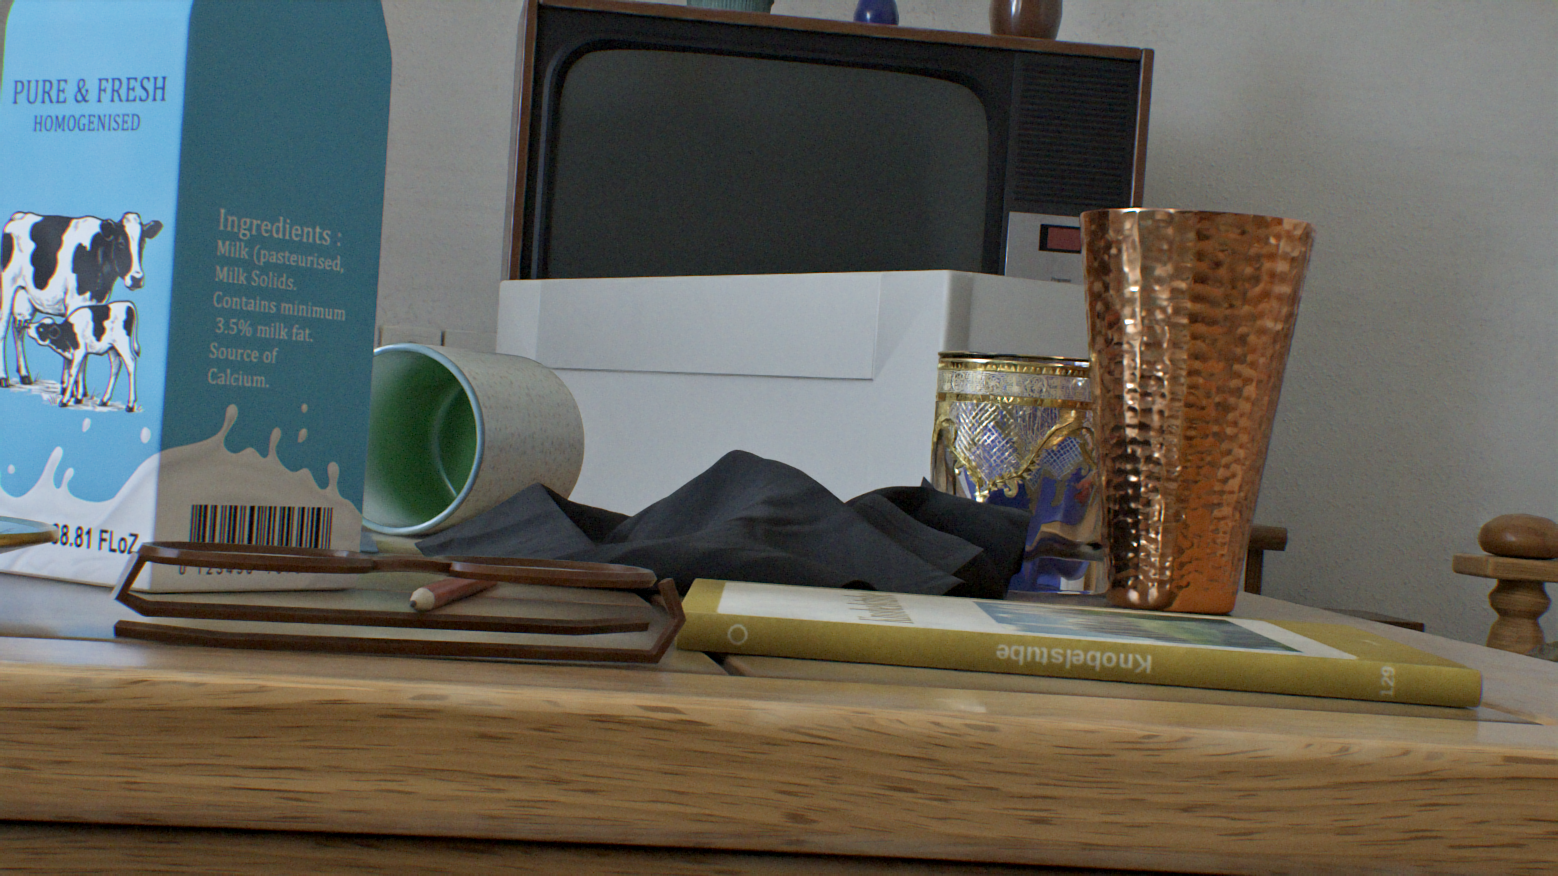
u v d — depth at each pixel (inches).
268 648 22.26
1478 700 25.10
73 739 19.94
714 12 113.53
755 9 118.25
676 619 23.27
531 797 20.45
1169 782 21.20
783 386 85.81
